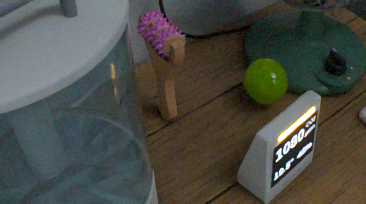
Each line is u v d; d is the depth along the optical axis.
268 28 0.688
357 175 0.515
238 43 0.709
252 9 0.819
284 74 0.565
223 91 0.631
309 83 0.606
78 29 0.265
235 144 0.561
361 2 0.952
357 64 0.630
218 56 0.687
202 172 0.531
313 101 0.463
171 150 0.558
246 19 0.757
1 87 0.234
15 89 0.233
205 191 0.511
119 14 0.281
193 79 0.651
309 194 0.500
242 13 0.808
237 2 0.782
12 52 0.248
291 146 0.467
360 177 0.512
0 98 0.230
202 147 0.559
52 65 0.245
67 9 0.266
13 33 0.260
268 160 0.446
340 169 0.523
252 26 0.708
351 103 0.604
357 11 0.976
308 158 0.522
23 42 0.253
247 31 0.701
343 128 0.571
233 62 0.676
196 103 0.616
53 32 0.260
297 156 0.492
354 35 0.684
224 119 0.592
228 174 0.528
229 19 0.795
